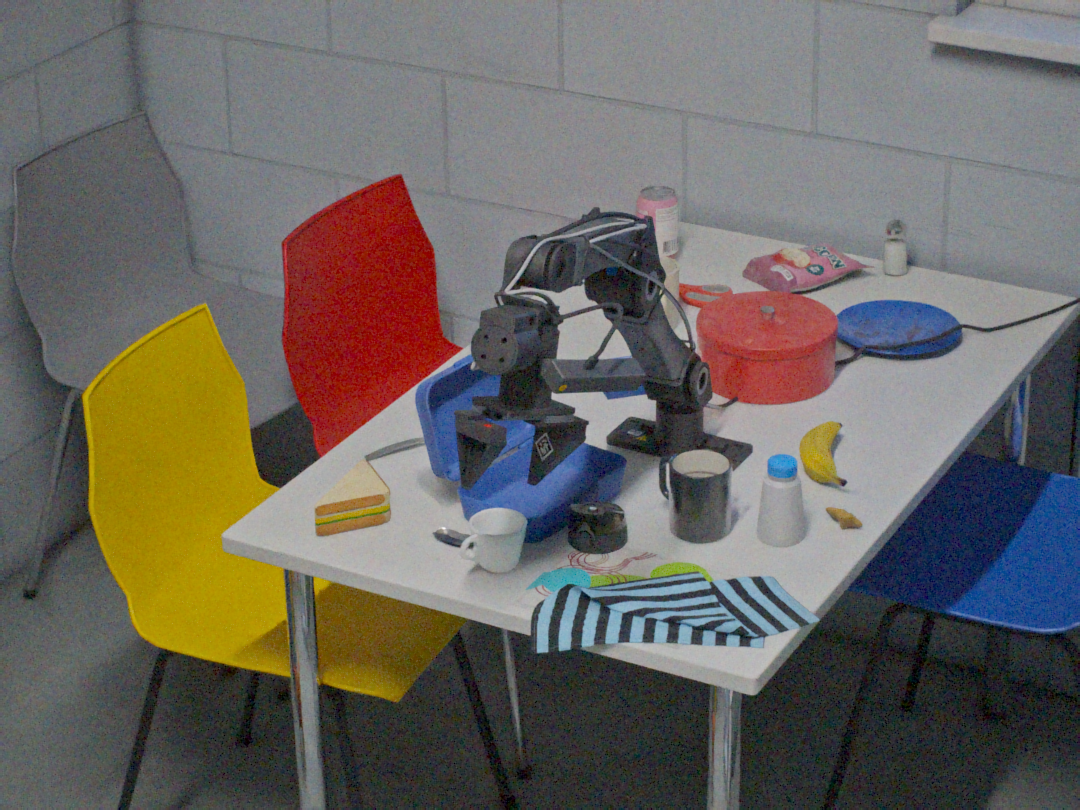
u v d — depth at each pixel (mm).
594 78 4282
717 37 4141
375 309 4285
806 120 4124
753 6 4087
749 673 3045
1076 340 4051
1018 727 4236
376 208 4251
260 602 3758
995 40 3859
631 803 4068
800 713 4286
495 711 4306
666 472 3369
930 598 3693
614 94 4276
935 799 4061
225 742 4236
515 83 4360
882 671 4395
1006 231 4034
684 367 3428
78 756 4204
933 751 4180
